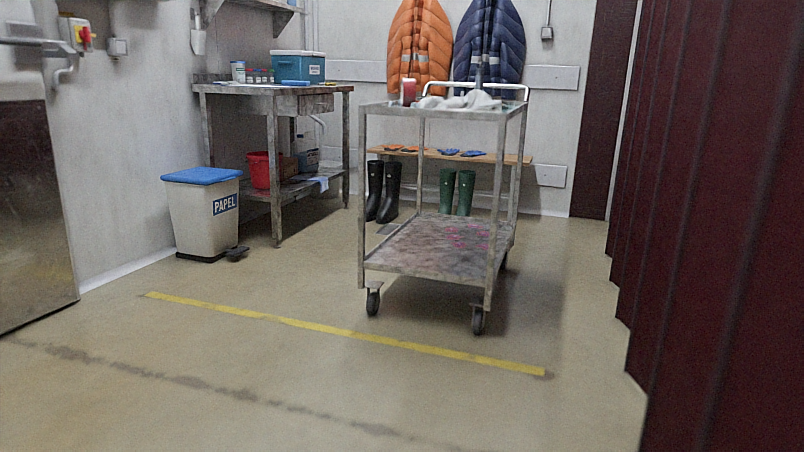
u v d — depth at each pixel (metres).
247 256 2.794
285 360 1.812
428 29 3.620
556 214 3.823
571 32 3.482
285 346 1.904
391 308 2.238
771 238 0.744
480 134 3.858
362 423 1.502
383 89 4.004
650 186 1.943
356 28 3.945
